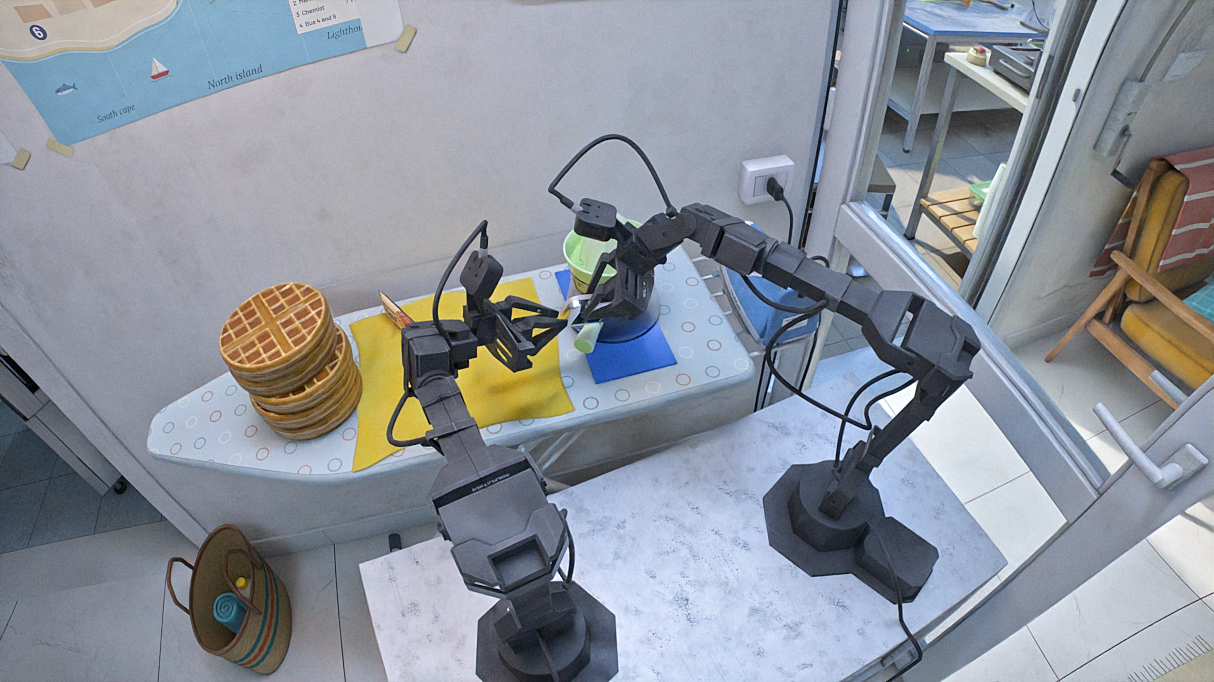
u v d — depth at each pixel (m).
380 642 0.858
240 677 1.415
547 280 1.158
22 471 1.882
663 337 1.039
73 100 0.726
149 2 0.680
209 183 0.904
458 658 0.842
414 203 1.055
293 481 0.888
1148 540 1.505
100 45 0.692
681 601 0.892
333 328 0.892
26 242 0.839
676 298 1.109
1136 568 1.451
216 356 1.146
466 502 0.524
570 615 0.760
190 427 0.949
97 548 1.669
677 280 1.142
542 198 1.124
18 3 0.626
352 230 1.054
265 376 0.808
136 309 1.010
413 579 0.931
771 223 1.321
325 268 1.091
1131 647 1.305
